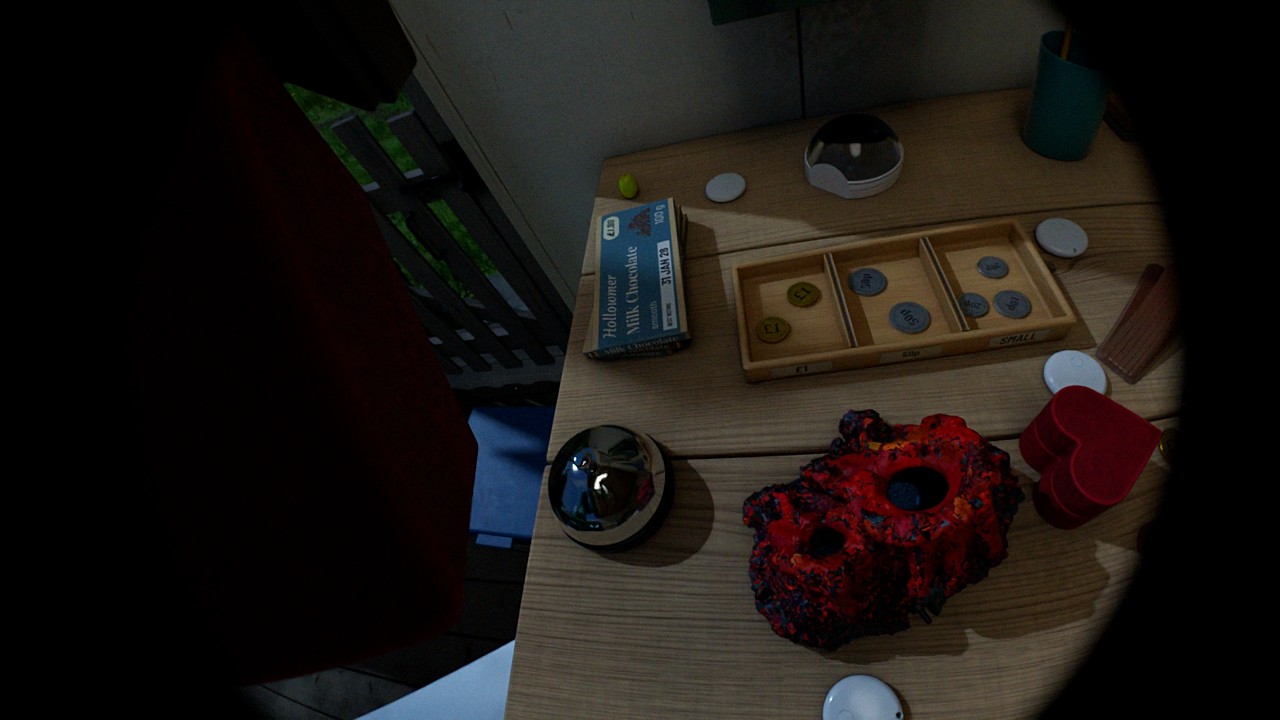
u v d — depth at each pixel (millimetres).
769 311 357
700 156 500
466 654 1135
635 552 292
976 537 201
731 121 504
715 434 321
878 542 195
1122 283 290
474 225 1012
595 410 359
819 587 204
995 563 205
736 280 362
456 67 465
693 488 305
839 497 233
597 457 280
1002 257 324
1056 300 281
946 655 216
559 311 1253
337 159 56
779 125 493
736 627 253
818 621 216
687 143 520
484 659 452
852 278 350
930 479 266
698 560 279
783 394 323
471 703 430
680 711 237
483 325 1342
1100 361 268
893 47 419
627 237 409
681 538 289
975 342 288
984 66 420
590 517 271
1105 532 219
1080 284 300
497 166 570
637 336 345
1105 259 303
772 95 475
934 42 409
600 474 274
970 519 173
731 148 493
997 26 384
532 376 1586
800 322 344
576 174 575
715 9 302
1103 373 258
